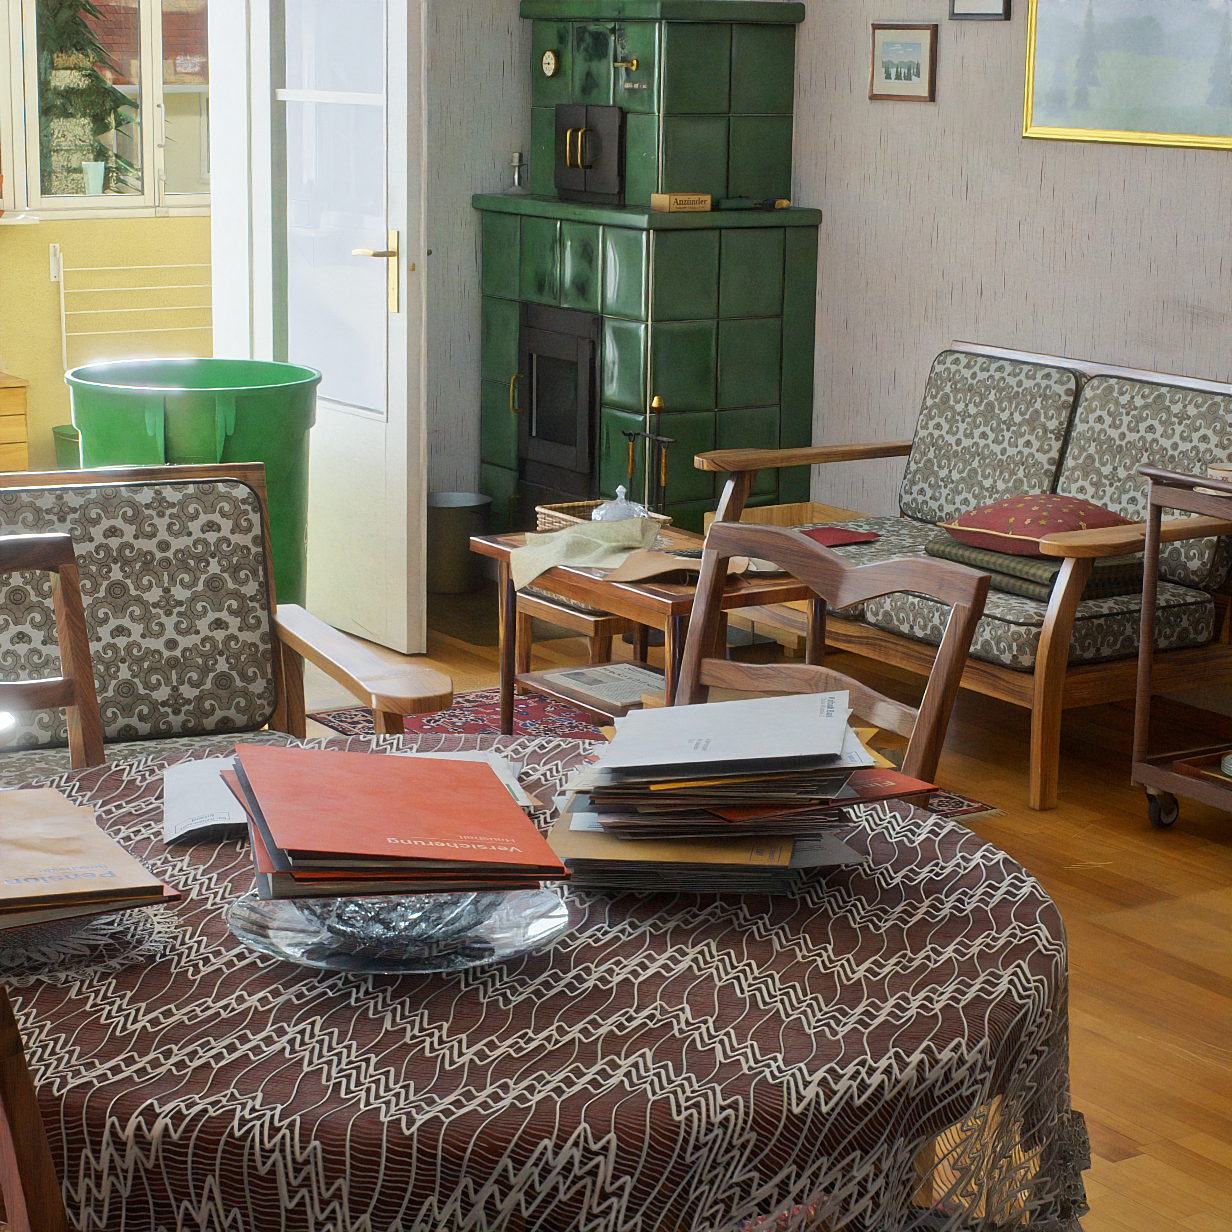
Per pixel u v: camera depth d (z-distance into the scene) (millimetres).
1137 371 6388
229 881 2595
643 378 7271
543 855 2292
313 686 6724
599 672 6062
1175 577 6069
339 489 7253
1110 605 5840
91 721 3120
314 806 2341
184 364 6853
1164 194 6354
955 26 6915
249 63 7486
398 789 2436
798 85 7492
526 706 6534
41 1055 2144
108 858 2405
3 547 3079
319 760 2498
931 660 5987
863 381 7385
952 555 6049
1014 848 5466
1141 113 6371
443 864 2258
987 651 5786
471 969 2358
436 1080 2108
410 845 2264
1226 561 6012
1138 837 5556
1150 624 5508
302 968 2355
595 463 7514
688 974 2356
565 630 7395
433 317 7925
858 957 2405
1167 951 4859
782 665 3186
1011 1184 2333
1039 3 6625
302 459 6547
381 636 7153
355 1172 1988
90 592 4560
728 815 2463
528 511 7812
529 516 7810
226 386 6869
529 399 7749
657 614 5483
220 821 2708
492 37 7858
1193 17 6199
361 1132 2002
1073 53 6543
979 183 6900
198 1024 2220
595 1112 2041
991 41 6806
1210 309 6268
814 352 7556
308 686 6723
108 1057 2145
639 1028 2226
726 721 2704
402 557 7017
